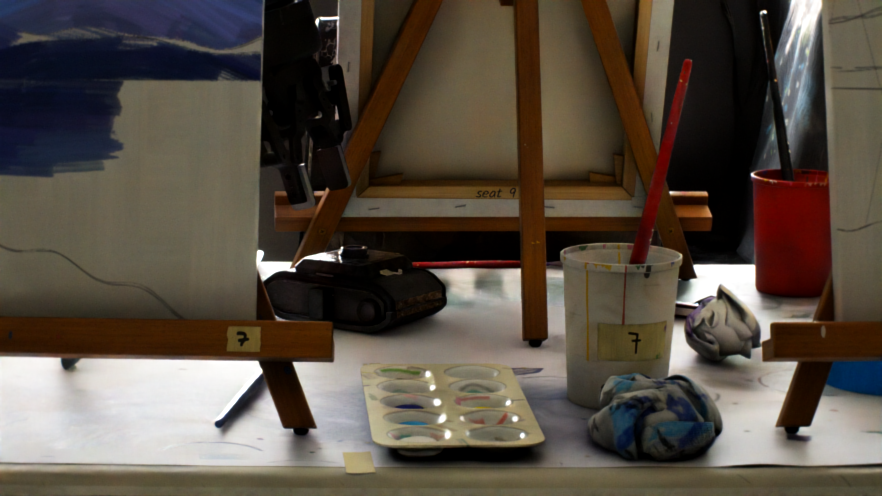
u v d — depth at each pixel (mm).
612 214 1963
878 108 1450
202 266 1409
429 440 1375
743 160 3765
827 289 1449
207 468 1337
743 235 3657
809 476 1342
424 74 1896
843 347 1406
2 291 1405
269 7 1722
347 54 1862
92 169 1417
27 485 1318
